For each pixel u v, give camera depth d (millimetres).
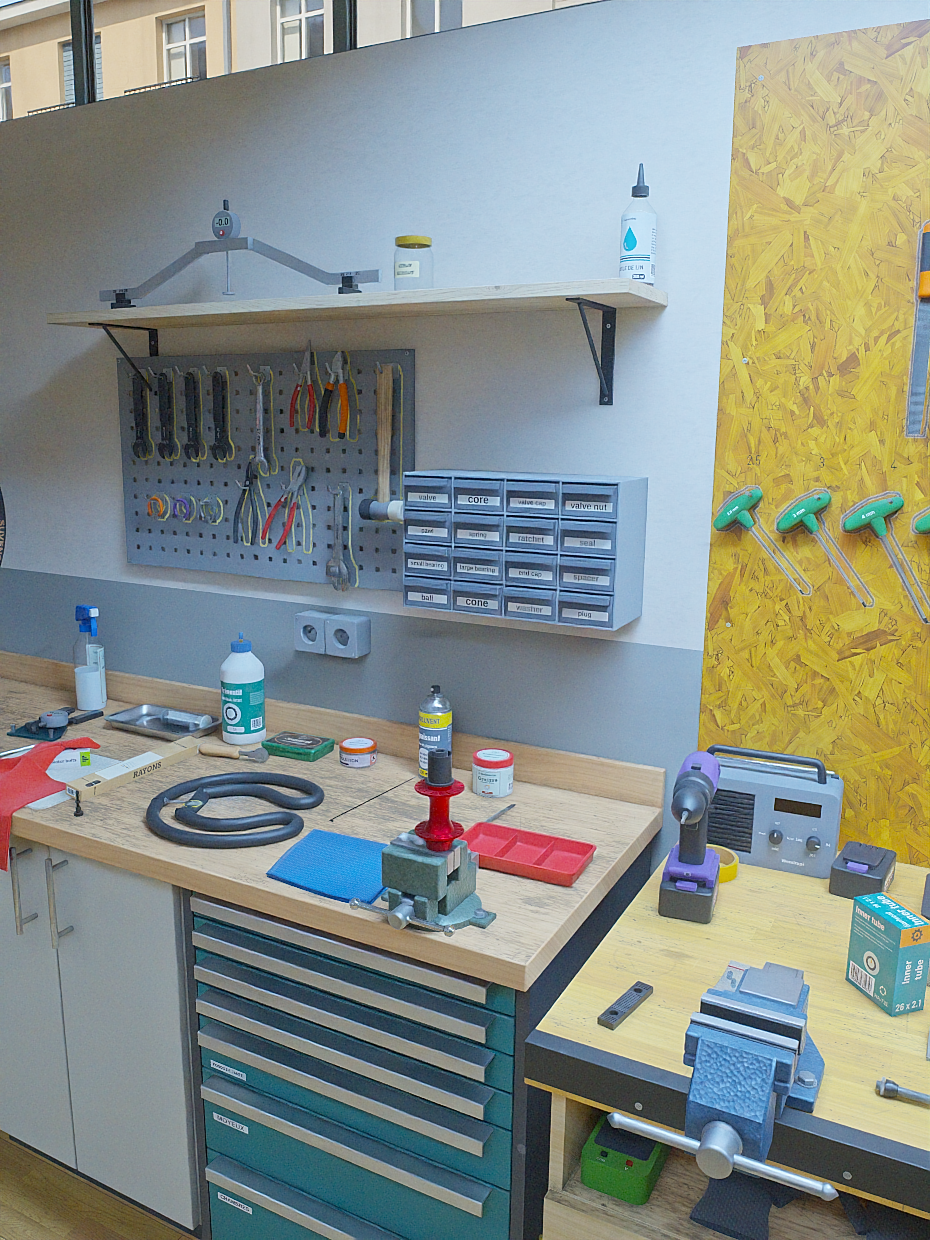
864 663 1562
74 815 1691
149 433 2178
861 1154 958
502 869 1498
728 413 1596
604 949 1324
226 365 2045
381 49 1777
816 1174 984
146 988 1695
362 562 1967
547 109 1652
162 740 2091
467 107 1719
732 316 1567
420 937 1322
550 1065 1114
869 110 1426
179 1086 1699
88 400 2272
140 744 2064
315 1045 1480
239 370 2031
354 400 1912
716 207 1552
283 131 1903
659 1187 1189
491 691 1896
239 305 1777
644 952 1317
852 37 1419
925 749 1540
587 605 1616
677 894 1396
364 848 1561
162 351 2142
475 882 1403
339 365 1887
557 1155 1178
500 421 1791
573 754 1820
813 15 1440
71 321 1982
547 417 1747
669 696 1728
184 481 2174
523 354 1748
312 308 1706
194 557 2177
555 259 1691
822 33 1439
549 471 1763
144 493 2216
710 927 1383
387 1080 1423
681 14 1526
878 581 1531
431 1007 1370
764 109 1492
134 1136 1785
